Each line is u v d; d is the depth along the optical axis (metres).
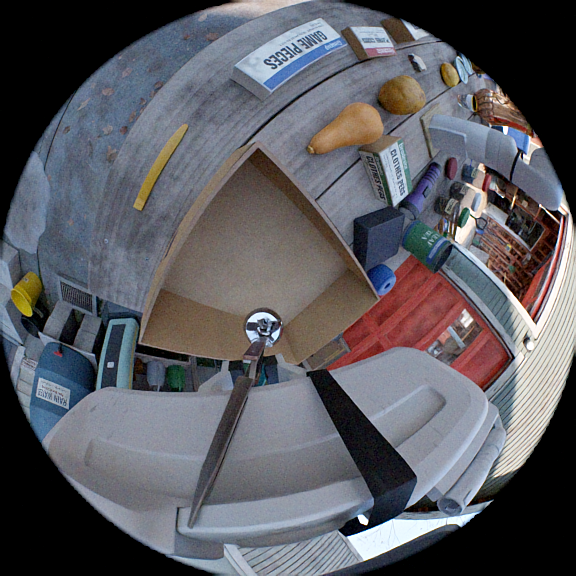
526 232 1.903
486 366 0.971
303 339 0.428
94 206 0.468
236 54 0.061
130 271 0.203
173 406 0.051
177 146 0.130
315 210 0.151
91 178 0.361
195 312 0.282
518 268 2.006
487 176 0.220
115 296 0.211
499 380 0.713
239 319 0.371
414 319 1.865
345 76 0.109
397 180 0.223
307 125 0.166
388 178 0.215
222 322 0.322
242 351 0.306
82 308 0.713
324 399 0.054
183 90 0.079
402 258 0.506
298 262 0.338
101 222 0.132
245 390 0.064
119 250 0.173
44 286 0.388
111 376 0.494
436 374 0.056
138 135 0.093
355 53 0.071
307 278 0.381
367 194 0.284
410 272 2.075
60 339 0.459
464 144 0.133
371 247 0.325
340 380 0.071
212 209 0.206
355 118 0.133
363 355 2.186
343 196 0.272
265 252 0.292
